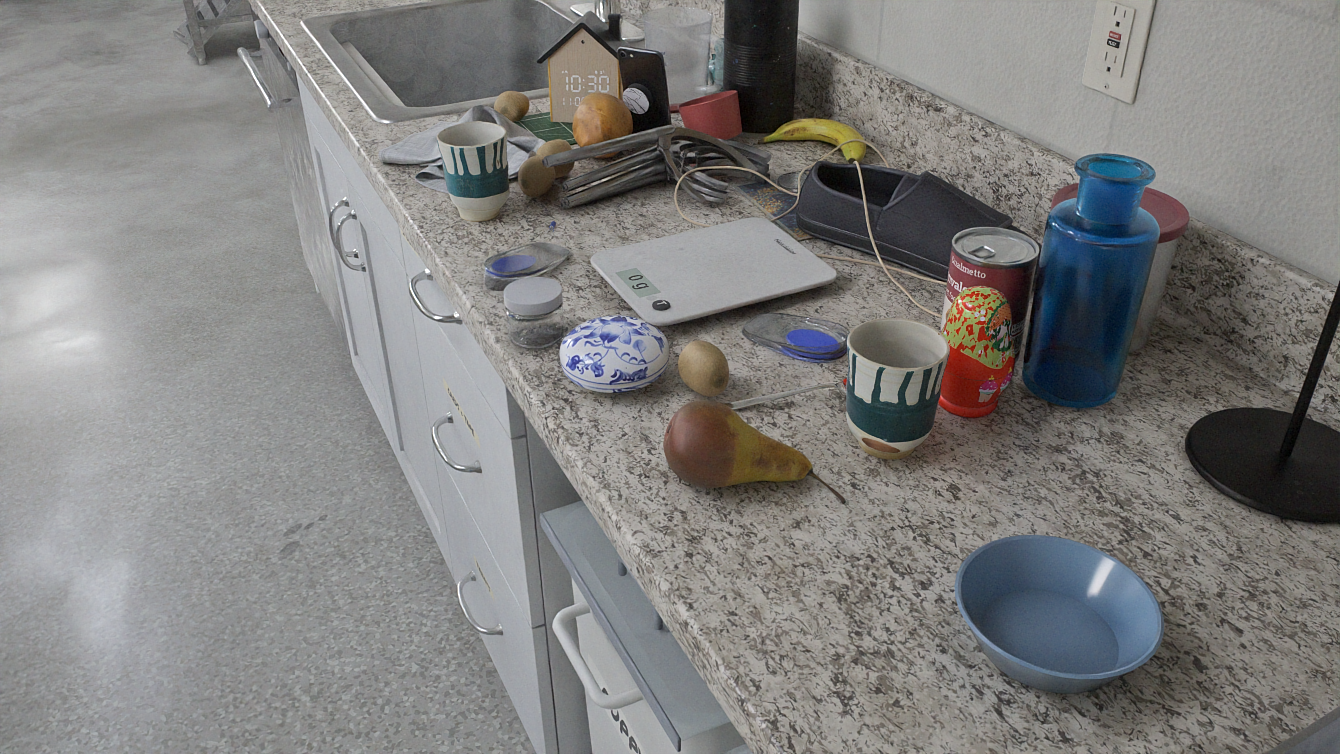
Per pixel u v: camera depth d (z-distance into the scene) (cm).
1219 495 87.3
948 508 86.4
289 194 364.4
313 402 262.3
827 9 154.5
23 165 388.5
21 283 314.3
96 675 192.1
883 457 91.6
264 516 227.6
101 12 558.2
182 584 211.0
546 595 141.7
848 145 144.0
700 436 84.9
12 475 239.8
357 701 186.9
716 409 86.5
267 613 204.4
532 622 143.2
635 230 128.6
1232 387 100.1
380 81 186.9
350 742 179.8
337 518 226.8
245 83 460.8
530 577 139.2
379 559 216.4
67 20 546.5
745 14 144.1
